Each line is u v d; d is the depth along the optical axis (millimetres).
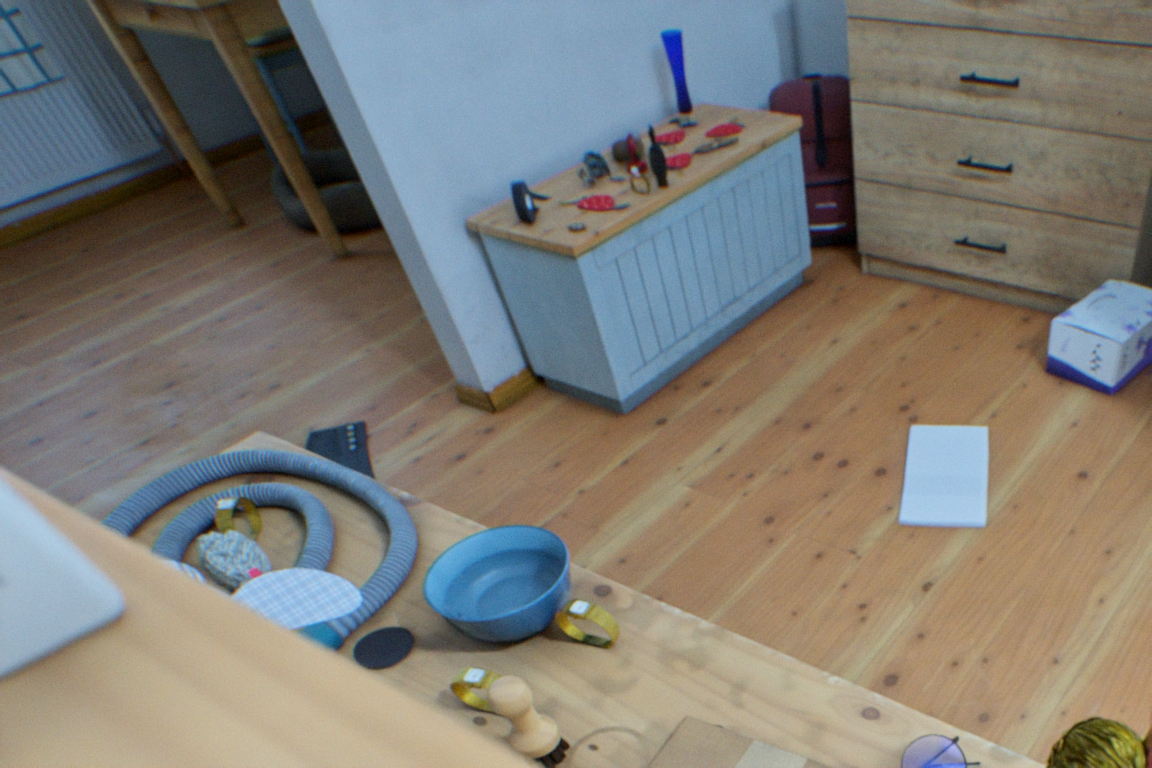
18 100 3100
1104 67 2015
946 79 2213
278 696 157
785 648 1737
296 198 3175
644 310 2198
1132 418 2184
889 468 2103
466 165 2028
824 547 1928
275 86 3231
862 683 1668
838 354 2458
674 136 2331
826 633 1758
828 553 1915
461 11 1884
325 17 1678
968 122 2259
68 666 165
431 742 149
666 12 2326
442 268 2077
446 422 2335
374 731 151
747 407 2307
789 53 2775
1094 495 1997
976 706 1617
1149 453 2088
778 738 645
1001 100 2180
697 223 2235
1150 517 1937
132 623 172
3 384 2594
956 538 1925
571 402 2368
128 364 2634
